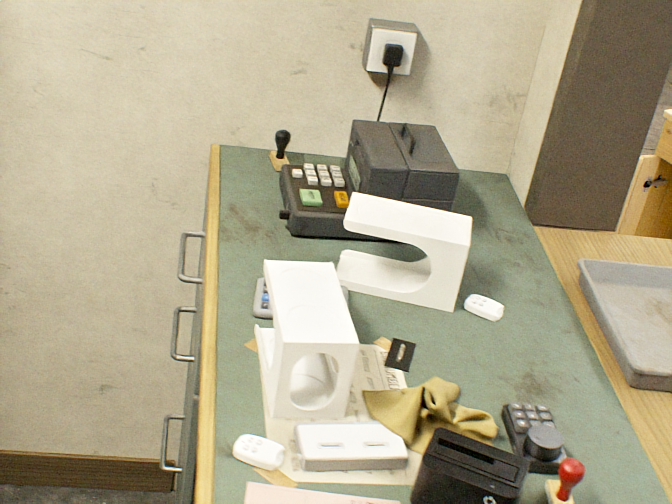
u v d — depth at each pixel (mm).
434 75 2058
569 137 1905
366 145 1824
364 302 1669
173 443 2487
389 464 1332
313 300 1423
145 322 2302
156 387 2397
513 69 2065
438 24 2004
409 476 1332
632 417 1515
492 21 2010
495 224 1974
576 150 1920
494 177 2155
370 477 1319
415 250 1840
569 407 1512
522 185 2078
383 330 1609
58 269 2214
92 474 2500
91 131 2058
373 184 1775
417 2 1979
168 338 2329
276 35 1989
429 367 1544
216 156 2040
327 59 2022
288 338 1338
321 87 2051
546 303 1753
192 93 2035
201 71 2013
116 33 1961
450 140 2134
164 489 2543
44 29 1945
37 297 2245
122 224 2171
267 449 1313
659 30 1812
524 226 1985
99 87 2013
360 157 1841
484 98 2092
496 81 2076
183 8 1947
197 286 2128
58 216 2149
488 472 1254
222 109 2057
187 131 2075
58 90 2009
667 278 1840
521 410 1449
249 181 1971
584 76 1845
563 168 1937
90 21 1945
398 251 1828
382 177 1771
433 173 1783
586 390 1555
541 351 1626
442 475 1247
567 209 1983
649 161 3141
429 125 1943
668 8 1793
